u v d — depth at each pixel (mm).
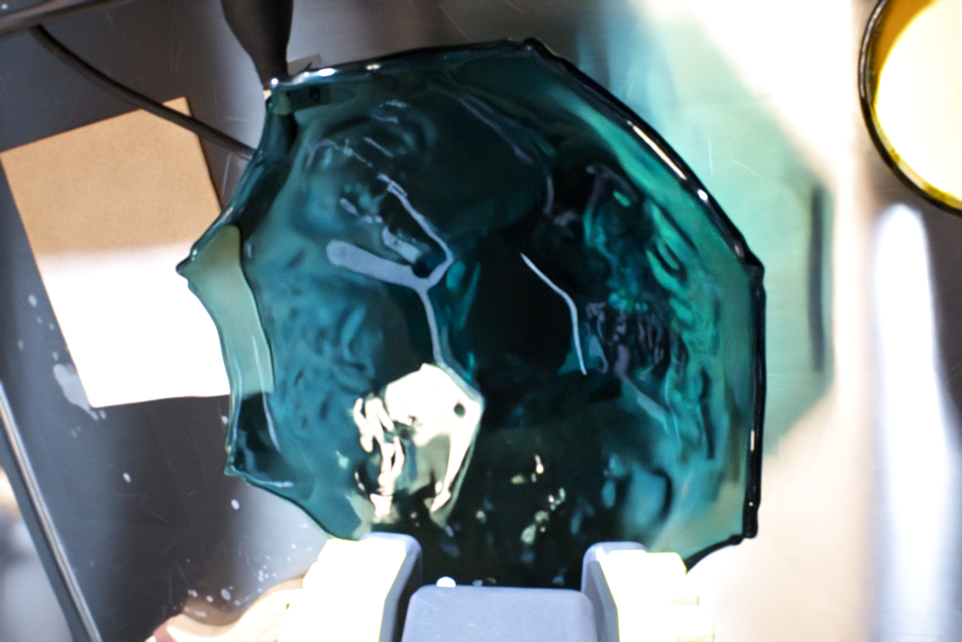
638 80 422
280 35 396
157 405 625
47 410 678
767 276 432
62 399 666
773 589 491
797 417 451
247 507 626
